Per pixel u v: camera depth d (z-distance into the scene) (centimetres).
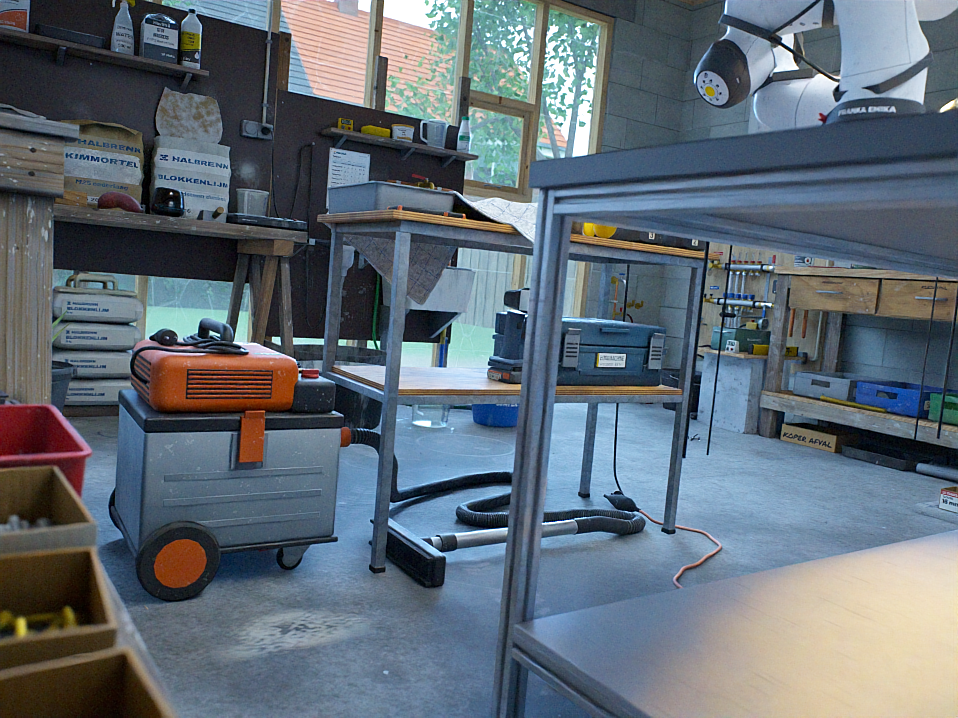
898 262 143.7
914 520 265.6
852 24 109.5
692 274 220.1
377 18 420.3
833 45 444.4
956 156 59.1
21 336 121.2
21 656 37.5
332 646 140.5
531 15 1189.7
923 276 340.5
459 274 412.1
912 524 260.1
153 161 347.5
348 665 134.2
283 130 391.4
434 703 124.6
